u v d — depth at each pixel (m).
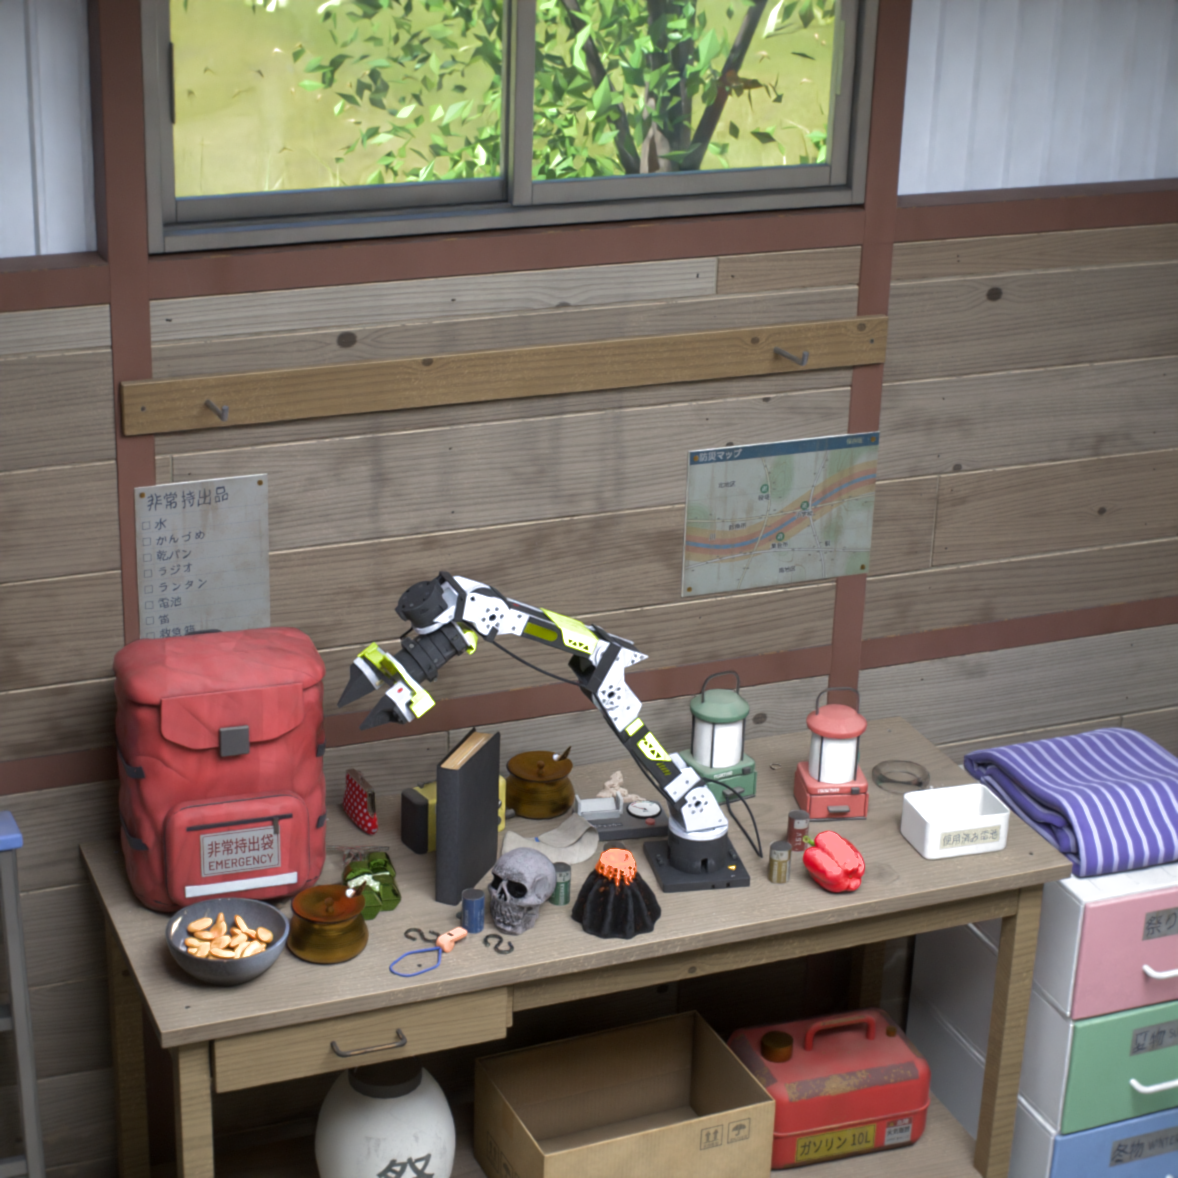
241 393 3.705
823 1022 4.222
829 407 4.141
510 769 4.027
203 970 3.466
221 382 3.686
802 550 4.221
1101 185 4.248
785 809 4.083
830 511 4.212
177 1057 3.481
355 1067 3.901
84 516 3.708
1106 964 4.107
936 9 4.042
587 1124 4.275
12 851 3.753
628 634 4.157
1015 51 4.126
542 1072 4.184
